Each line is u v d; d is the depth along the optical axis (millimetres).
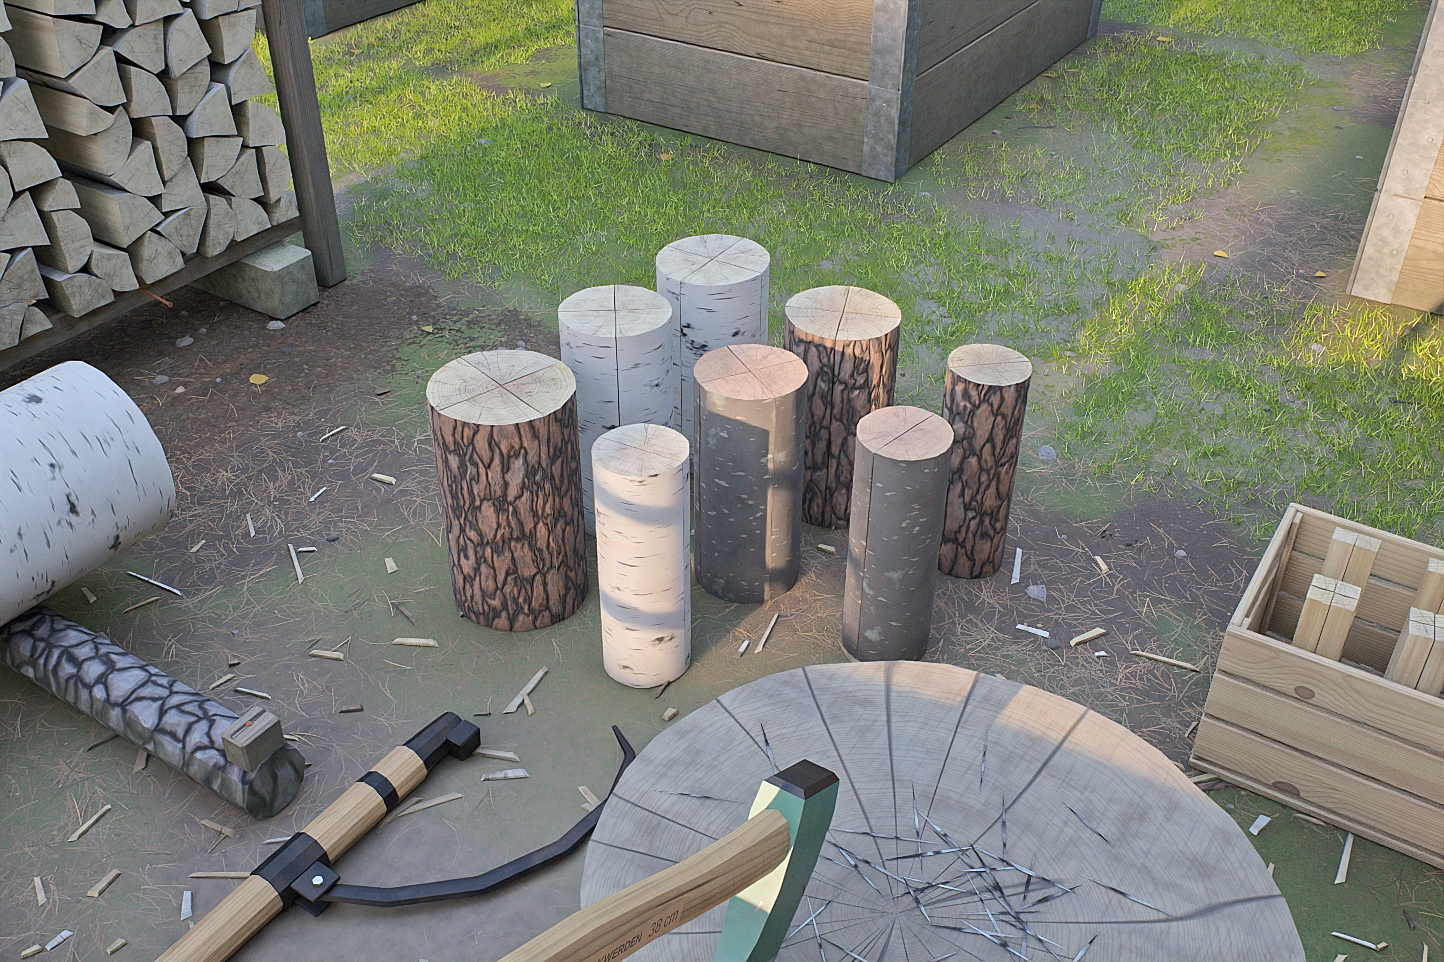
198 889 1354
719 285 1778
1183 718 1556
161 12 1976
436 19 3709
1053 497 1910
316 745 1514
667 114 3047
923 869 856
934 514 1505
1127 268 2502
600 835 878
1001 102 3221
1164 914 830
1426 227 2294
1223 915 830
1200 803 902
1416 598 1443
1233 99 3244
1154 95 3263
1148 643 1659
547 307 2366
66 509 1498
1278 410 2100
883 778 918
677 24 2919
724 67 2905
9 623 1564
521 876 1353
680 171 2867
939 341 2272
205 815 1432
